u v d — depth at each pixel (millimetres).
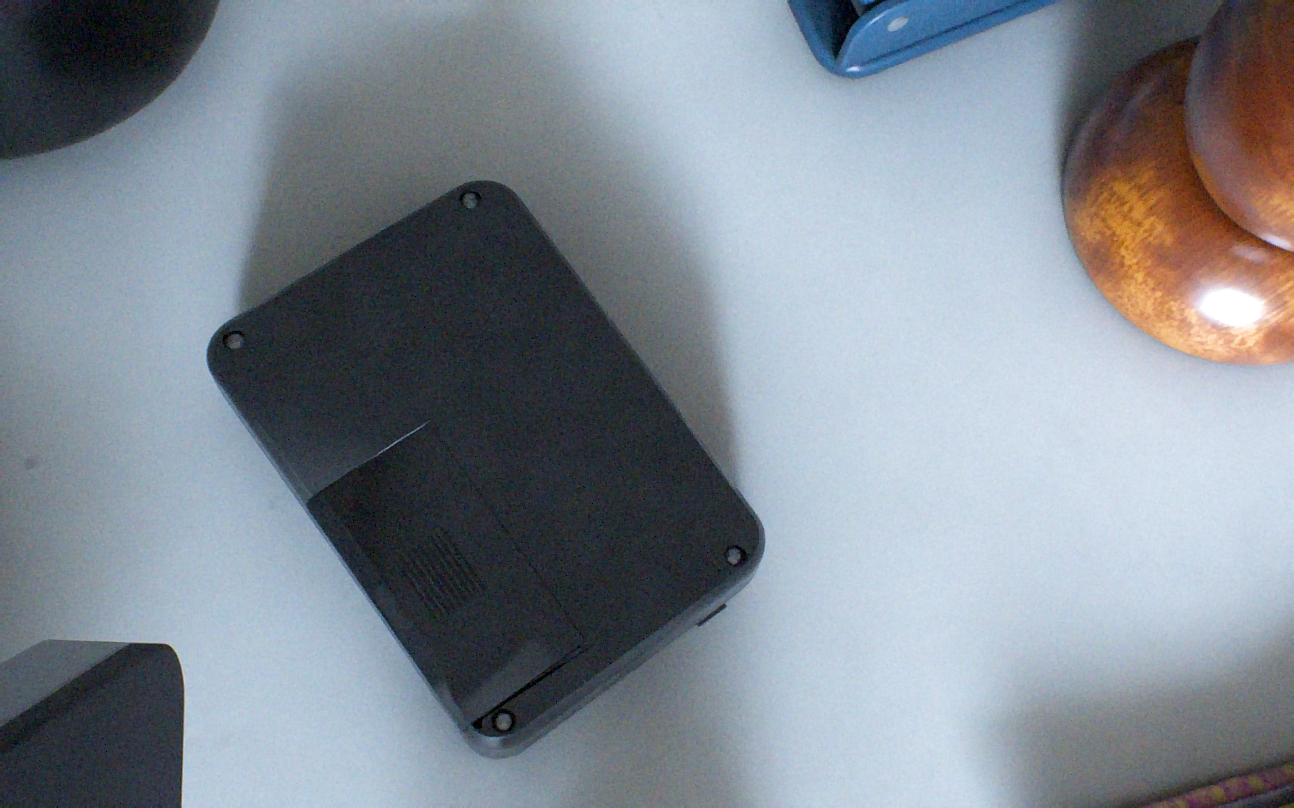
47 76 348
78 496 362
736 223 398
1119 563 385
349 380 343
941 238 403
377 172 391
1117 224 389
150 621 356
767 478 381
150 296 376
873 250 400
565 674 332
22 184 380
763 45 412
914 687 371
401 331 348
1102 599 382
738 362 388
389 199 389
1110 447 393
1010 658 376
